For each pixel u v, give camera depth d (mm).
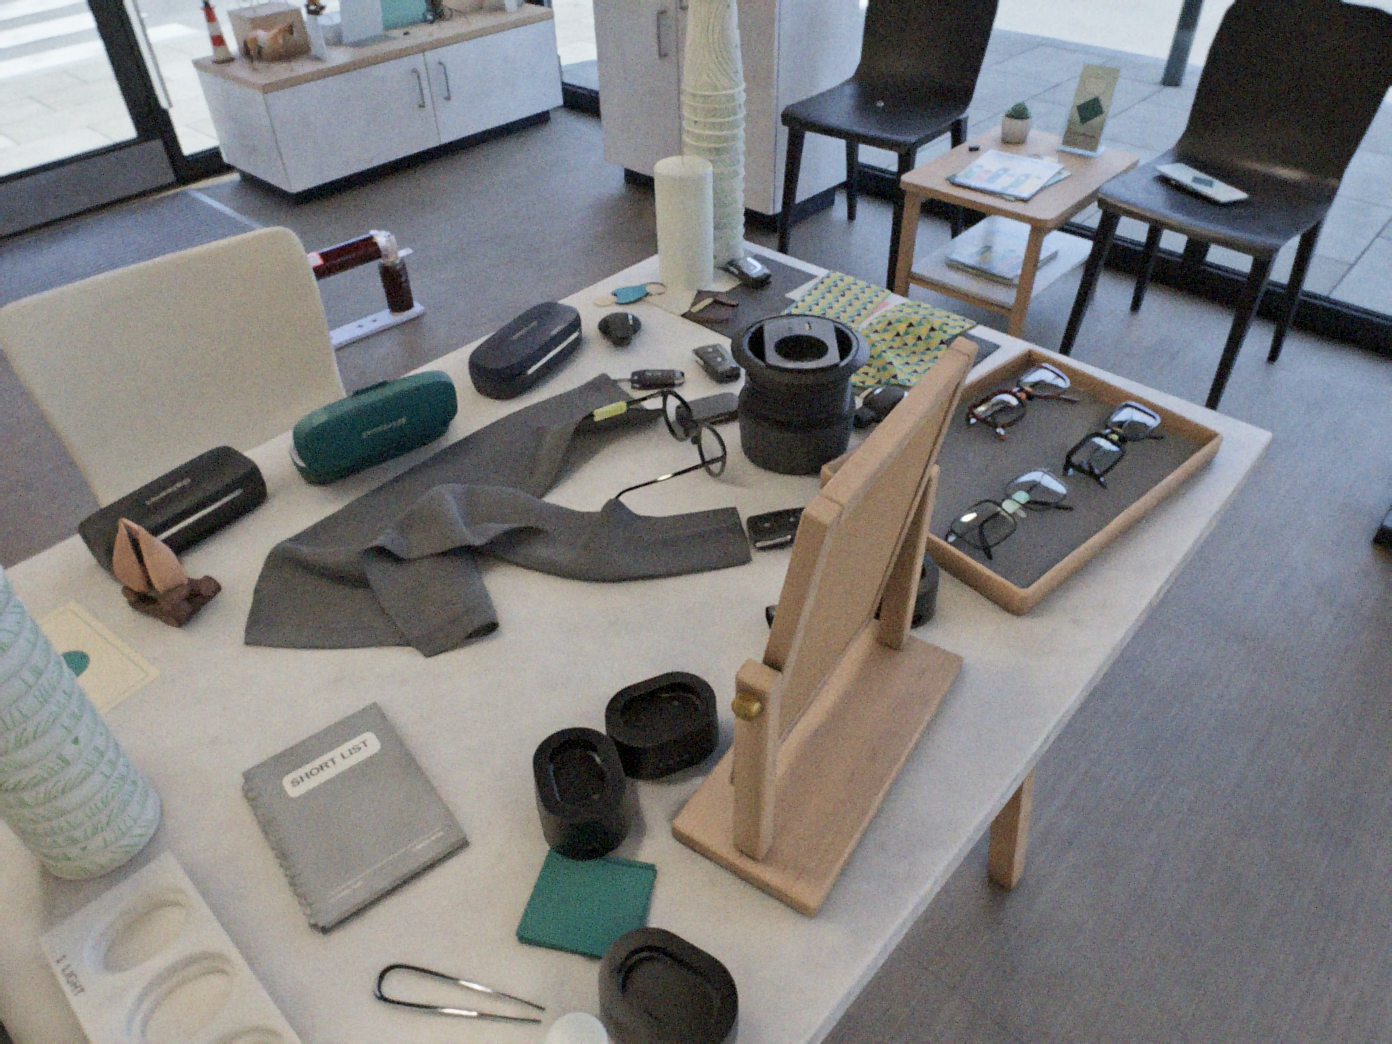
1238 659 1717
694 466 885
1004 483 908
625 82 3191
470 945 583
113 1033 526
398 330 2715
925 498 635
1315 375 2443
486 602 788
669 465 954
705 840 616
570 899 599
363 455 915
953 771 673
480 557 855
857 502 456
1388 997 1253
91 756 585
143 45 3298
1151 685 1676
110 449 1318
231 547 873
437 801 651
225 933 573
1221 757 1557
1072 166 2455
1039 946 1325
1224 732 1595
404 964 572
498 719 716
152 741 706
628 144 3332
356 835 632
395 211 3386
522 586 826
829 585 510
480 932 590
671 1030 505
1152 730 1602
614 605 806
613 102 3278
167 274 1300
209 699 736
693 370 1090
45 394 1235
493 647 772
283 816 644
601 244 3127
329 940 587
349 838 630
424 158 3756
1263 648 1735
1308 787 1508
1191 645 1745
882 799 644
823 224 3215
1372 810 1472
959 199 2320
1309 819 1464
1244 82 2258
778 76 2784
